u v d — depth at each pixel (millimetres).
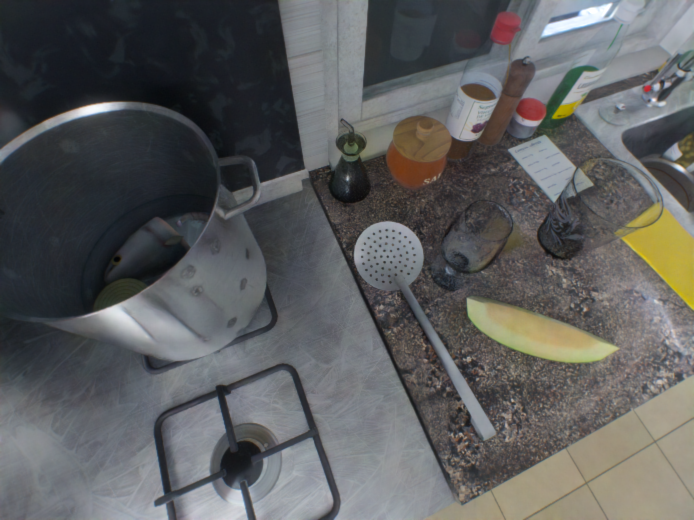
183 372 516
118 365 519
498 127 661
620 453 1219
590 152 705
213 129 501
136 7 340
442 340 533
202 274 328
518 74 564
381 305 556
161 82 382
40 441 473
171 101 439
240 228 393
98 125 376
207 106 465
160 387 506
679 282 577
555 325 519
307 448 476
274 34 418
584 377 512
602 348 491
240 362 524
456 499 458
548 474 1189
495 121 651
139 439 476
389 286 567
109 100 376
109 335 322
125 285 440
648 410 1282
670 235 619
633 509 1146
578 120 744
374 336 544
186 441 477
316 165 668
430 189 657
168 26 365
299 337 542
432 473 465
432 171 596
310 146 611
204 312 373
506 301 562
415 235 584
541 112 668
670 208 643
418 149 571
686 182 796
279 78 435
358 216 628
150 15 350
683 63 691
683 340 538
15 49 328
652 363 522
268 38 419
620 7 532
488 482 452
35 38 328
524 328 518
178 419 488
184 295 323
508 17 464
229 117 494
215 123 493
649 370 517
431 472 465
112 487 451
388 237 589
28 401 494
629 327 546
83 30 338
